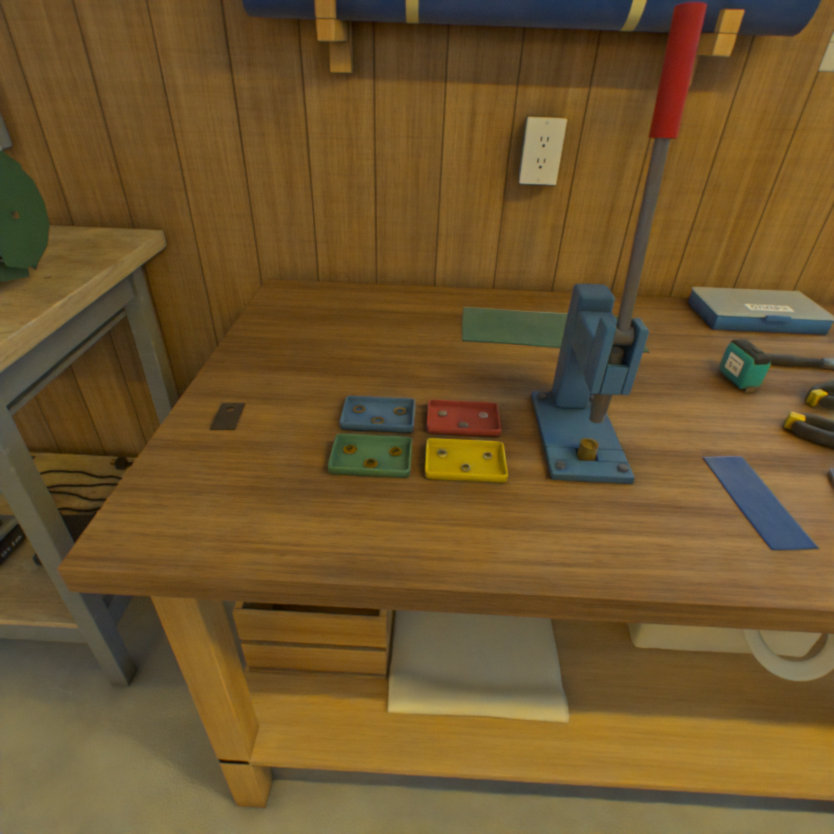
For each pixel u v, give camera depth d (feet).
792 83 3.361
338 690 3.491
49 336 3.158
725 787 3.102
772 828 3.555
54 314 2.918
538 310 3.852
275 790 3.646
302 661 3.468
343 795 3.635
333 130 3.622
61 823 3.460
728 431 2.715
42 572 4.065
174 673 4.283
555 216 3.884
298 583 1.900
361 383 2.980
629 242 3.968
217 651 2.531
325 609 3.939
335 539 2.060
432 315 3.729
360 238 4.035
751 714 3.446
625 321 2.053
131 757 3.784
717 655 3.772
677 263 4.043
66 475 4.941
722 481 2.395
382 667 3.469
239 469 2.370
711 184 3.717
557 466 2.373
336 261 4.145
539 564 1.992
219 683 2.646
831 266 4.008
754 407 2.903
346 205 3.901
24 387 2.981
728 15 2.741
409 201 3.866
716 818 3.592
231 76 3.466
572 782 3.129
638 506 2.257
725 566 2.011
